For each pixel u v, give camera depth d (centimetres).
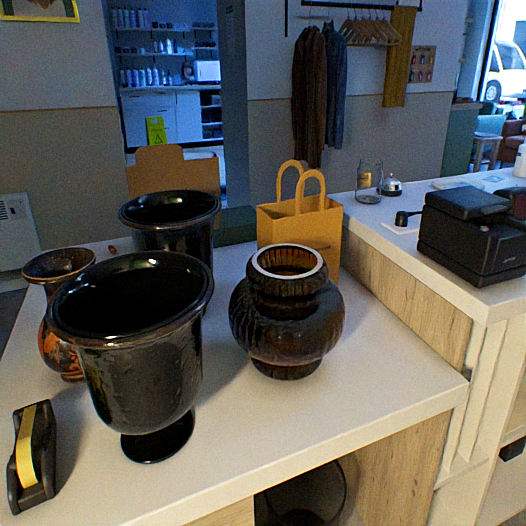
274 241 94.8
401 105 303.4
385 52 314.8
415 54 324.7
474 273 75.9
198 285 61.4
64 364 72.6
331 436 66.7
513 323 92.4
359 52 305.8
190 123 669.5
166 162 116.7
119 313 66.4
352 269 115.7
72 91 239.6
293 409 71.8
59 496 57.8
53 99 237.1
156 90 630.1
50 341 71.6
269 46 276.9
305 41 266.3
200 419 69.9
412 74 328.4
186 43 658.2
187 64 639.9
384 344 88.0
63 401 73.8
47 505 56.7
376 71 317.7
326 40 266.9
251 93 283.7
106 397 53.3
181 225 78.7
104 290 63.5
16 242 249.5
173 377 54.8
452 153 389.5
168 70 649.6
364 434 69.6
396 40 281.5
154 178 117.0
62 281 67.7
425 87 342.4
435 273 82.8
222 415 70.7
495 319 73.2
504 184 140.1
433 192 84.9
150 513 55.7
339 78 252.5
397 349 86.5
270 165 309.9
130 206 89.9
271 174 313.0
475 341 85.9
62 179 254.5
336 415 70.6
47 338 71.8
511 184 140.1
